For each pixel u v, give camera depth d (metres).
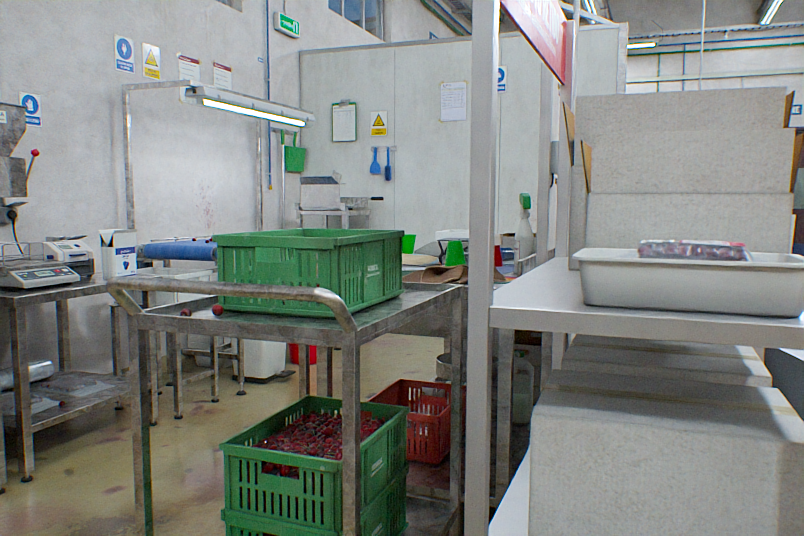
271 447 1.520
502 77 5.105
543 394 1.115
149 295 3.161
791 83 10.725
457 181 5.323
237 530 1.462
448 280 1.913
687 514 0.954
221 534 2.185
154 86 3.682
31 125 3.297
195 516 2.309
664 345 1.500
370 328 1.203
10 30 3.172
